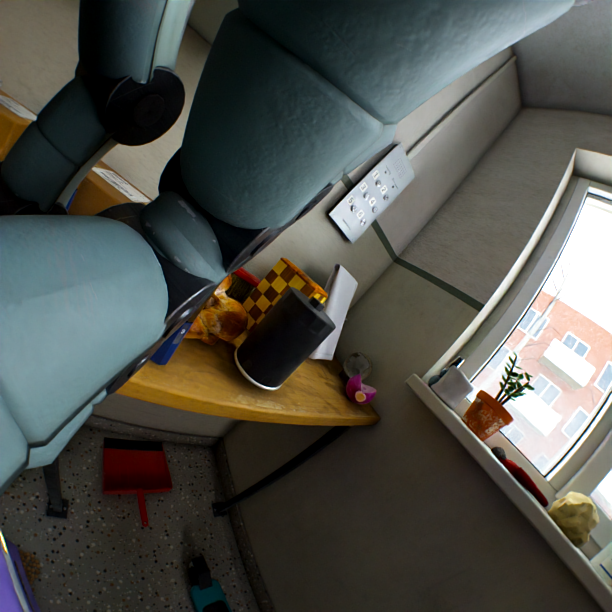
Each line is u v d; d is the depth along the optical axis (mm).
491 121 533
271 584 366
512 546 170
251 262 491
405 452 415
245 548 479
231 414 207
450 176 608
